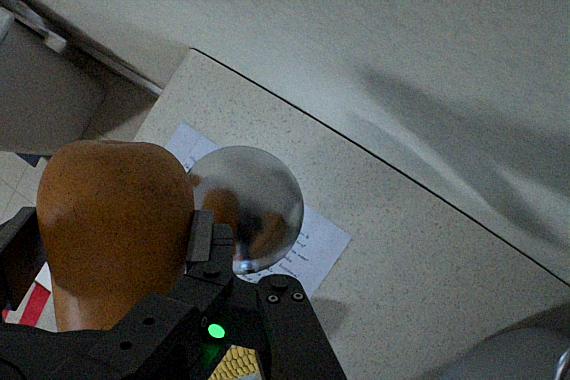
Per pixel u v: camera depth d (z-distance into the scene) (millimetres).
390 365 390
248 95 393
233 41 302
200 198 253
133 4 357
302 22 201
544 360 299
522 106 149
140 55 695
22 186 1306
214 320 122
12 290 129
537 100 138
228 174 253
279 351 96
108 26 573
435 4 125
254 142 393
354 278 391
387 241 392
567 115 133
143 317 96
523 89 138
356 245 392
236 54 334
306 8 183
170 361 105
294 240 260
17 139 966
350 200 392
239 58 341
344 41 195
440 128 228
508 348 344
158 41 471
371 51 188
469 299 391
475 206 344
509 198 265
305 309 111
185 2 271
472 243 392
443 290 391
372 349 390
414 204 392
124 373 78
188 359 103
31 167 1306
